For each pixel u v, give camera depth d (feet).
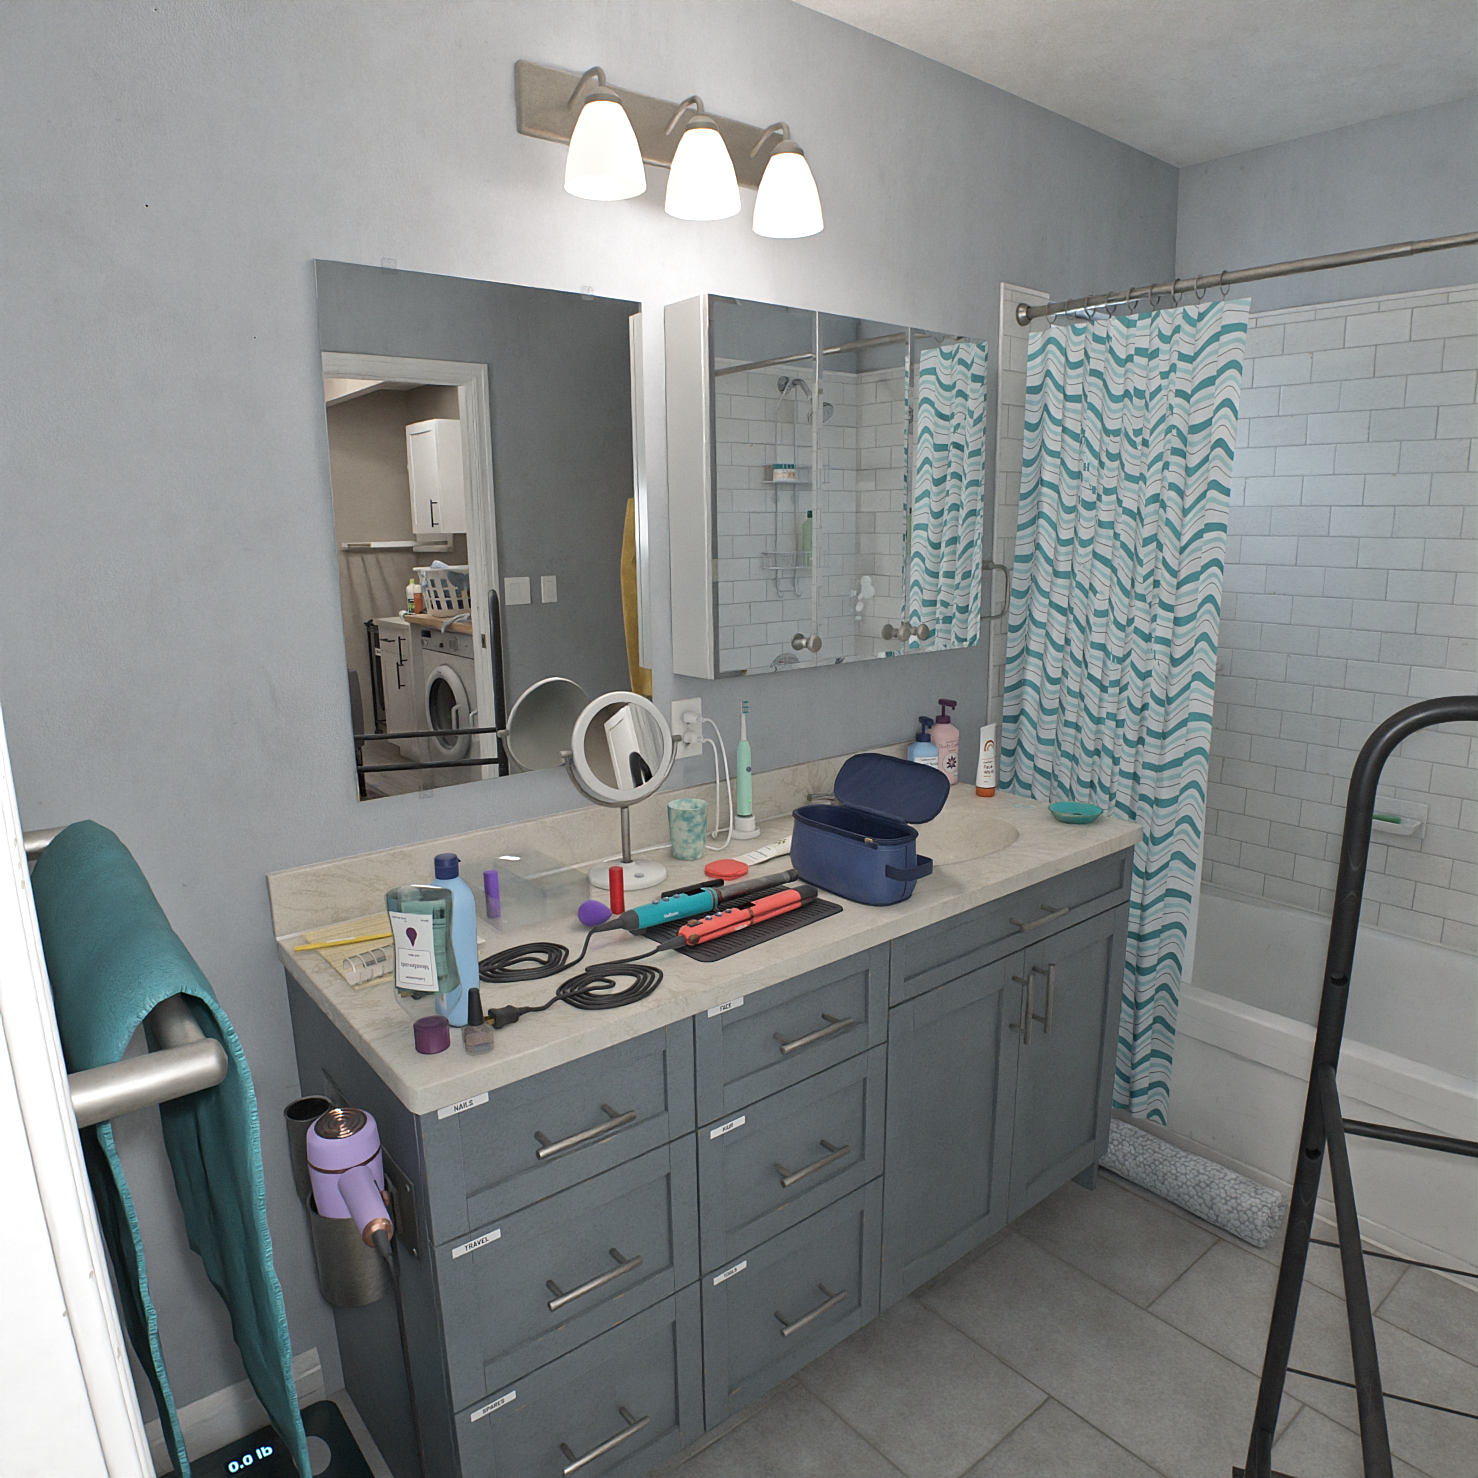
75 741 4.311
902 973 5.321
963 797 7.370
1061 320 8.540
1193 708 7.052
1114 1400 5.457
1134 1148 7.262
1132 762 7.441
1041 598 7.875
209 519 4.512
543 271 5.328
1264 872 9.322
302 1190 4.509
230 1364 5.164
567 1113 4.124
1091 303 7.318
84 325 4.078
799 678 6.969
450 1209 3.812
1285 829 9.113
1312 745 8.821
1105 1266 6.508
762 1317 5.107
